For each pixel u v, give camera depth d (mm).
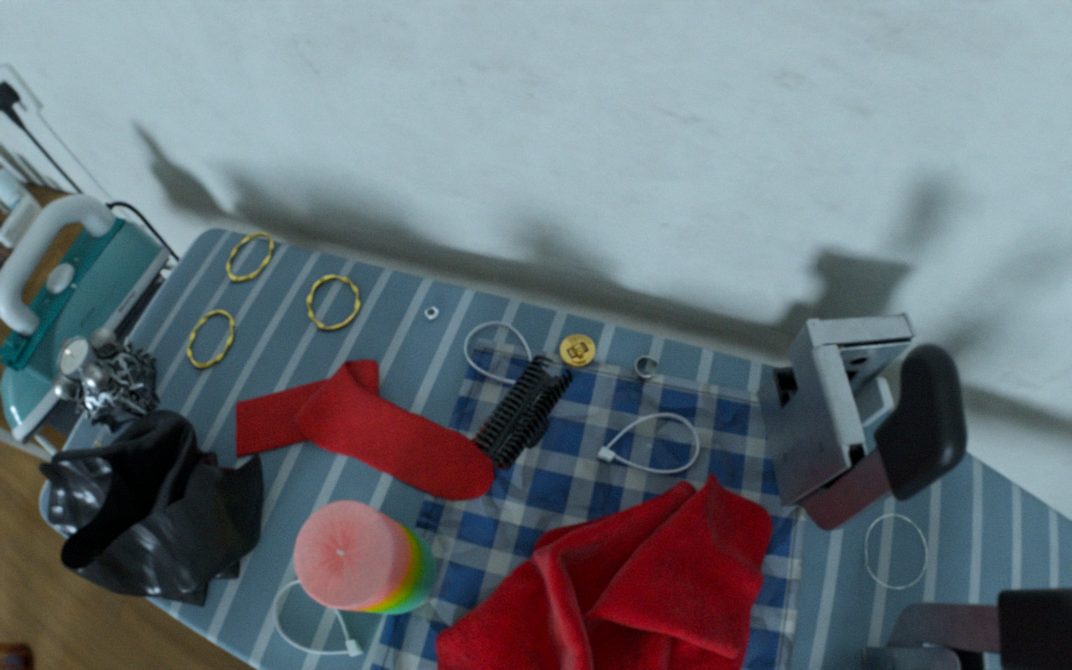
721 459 415
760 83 288
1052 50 196
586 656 309
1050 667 163
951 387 204
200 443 441
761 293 452
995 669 308
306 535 303
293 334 494
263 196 577
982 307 364
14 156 718
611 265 490
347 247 618
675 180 378
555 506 404
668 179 380
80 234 509
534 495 410
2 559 1177
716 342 542
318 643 356
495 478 418
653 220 422
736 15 258
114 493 326
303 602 372
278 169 521
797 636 343
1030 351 379
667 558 352
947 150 272
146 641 1089
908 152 286
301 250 547
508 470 382
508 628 339
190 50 397
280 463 430
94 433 448
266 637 358
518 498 409
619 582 341
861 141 294
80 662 1047
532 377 424
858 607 348
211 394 465
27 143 656
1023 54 206
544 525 398
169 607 367
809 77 273
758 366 454
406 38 338
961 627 236
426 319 494
